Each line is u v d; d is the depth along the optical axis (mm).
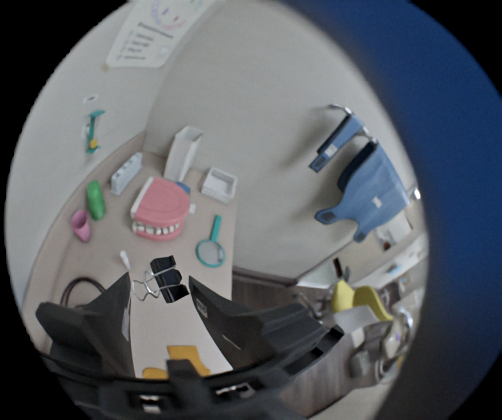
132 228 315
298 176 739
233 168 682
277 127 556
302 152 646
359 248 2231
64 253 105
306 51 283
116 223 297
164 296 87
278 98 460
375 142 496
